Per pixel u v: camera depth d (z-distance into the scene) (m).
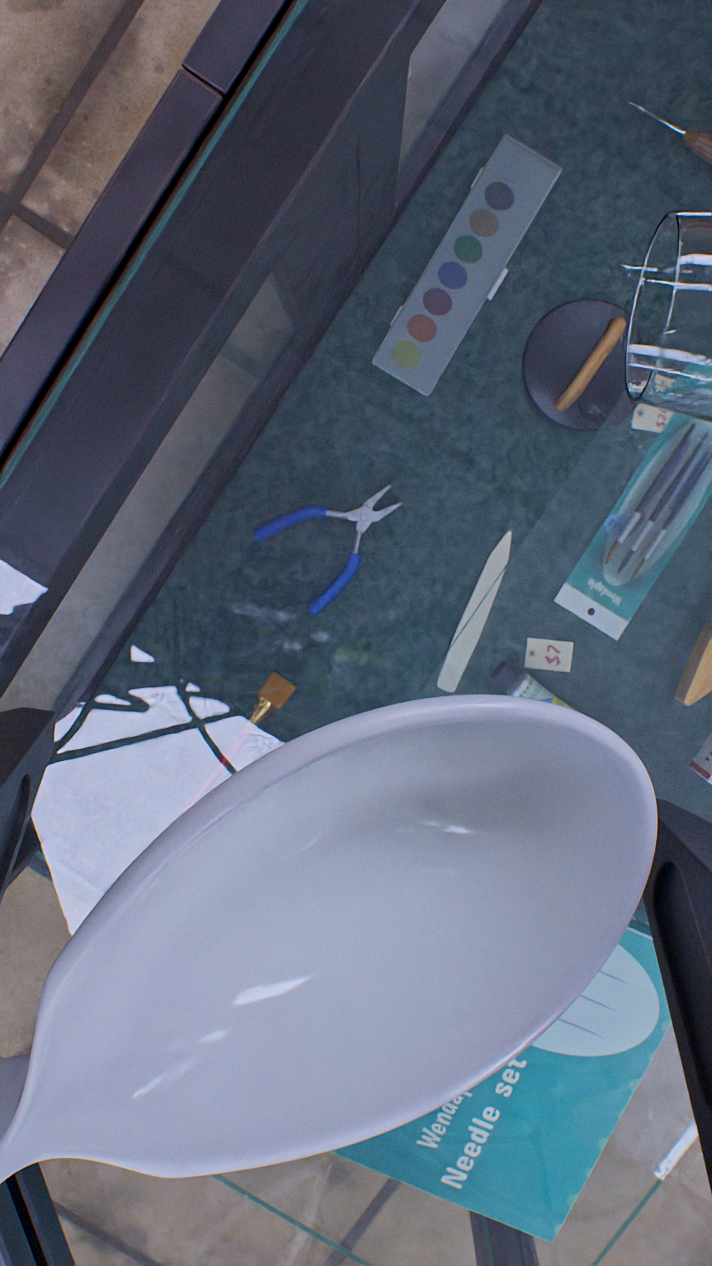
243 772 0.106
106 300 0.321
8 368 0.325
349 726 0.107
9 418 0.327
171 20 1.168
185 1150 0.108
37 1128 0.104
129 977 0.116
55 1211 0.350
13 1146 0.101
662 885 0.120
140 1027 0.116
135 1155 0.107
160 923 0.118
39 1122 0.104
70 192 1.192
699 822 0.124
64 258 0.321
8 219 1.198
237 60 0.314
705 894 0.108
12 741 0.108
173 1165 0.107
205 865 0.119
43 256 1.201
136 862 0.105
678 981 0.112
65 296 0.323
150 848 0.105
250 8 0.312
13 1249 0.316
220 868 0.122
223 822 0.109
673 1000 0.111
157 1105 0.112
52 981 0.103
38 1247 0.336
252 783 0.106
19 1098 0.104
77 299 0.323
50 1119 0.106
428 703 0.109
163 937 0.119
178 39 1.171
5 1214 0.317
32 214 1.197
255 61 0.313
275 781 0.106
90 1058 0.111
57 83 1.177
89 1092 0.110
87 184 1.191
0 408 0.327
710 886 0.107
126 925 0.110
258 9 0.312
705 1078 0.103
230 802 0.105
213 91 0.316
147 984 0.118
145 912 0.113
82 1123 0.107
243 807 0.109
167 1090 0.114
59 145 1.185
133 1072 0.114
